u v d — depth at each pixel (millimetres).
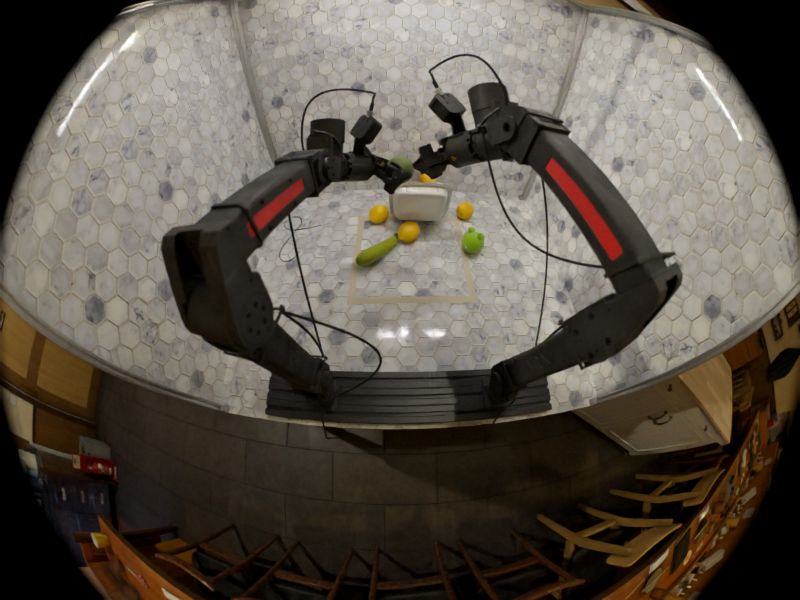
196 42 179
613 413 921
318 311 667
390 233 814
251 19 257
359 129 347
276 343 258
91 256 159
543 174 205
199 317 168
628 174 367
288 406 502
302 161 259
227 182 528
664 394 583
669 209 270
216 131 417
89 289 161
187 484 973
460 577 820
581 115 461
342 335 633
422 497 1087
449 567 862
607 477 1023
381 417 499
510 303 684
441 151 345
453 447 1222
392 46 438
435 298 689
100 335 187
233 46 306
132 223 244
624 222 137
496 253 778
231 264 151
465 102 605
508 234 828
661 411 634
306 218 862
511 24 320
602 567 446
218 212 164
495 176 870
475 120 270
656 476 771
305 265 748
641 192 342
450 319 658
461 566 860
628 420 852
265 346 230
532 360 321
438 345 622
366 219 850
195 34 157
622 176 390
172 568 392
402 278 722
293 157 264
